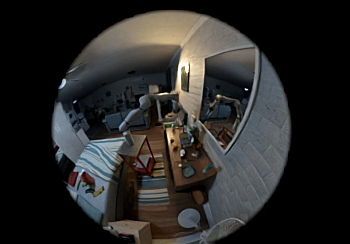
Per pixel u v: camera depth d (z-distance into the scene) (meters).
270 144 0.122
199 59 0.543
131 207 0.643
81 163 0.626
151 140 2.114
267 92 0.104
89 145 1.037
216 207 0.424
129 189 0.949
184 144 0.773
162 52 1.072
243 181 0.248
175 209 0.718
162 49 0.923
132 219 0.470
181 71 1.142
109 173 0.679
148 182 1.123
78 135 1.157
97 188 0.452
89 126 3.123
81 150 1.173
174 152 0.801
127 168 1.209
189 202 0.806
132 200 0.756
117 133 2.416
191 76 0.858
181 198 0.882
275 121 0.093
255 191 0.129
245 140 0.290
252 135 0.239
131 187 0.945
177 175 0.579
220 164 0.528
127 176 1.172
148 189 1.006
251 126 0.244
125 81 3.611
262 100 0.147
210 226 0.330
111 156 0.922
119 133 2.414
